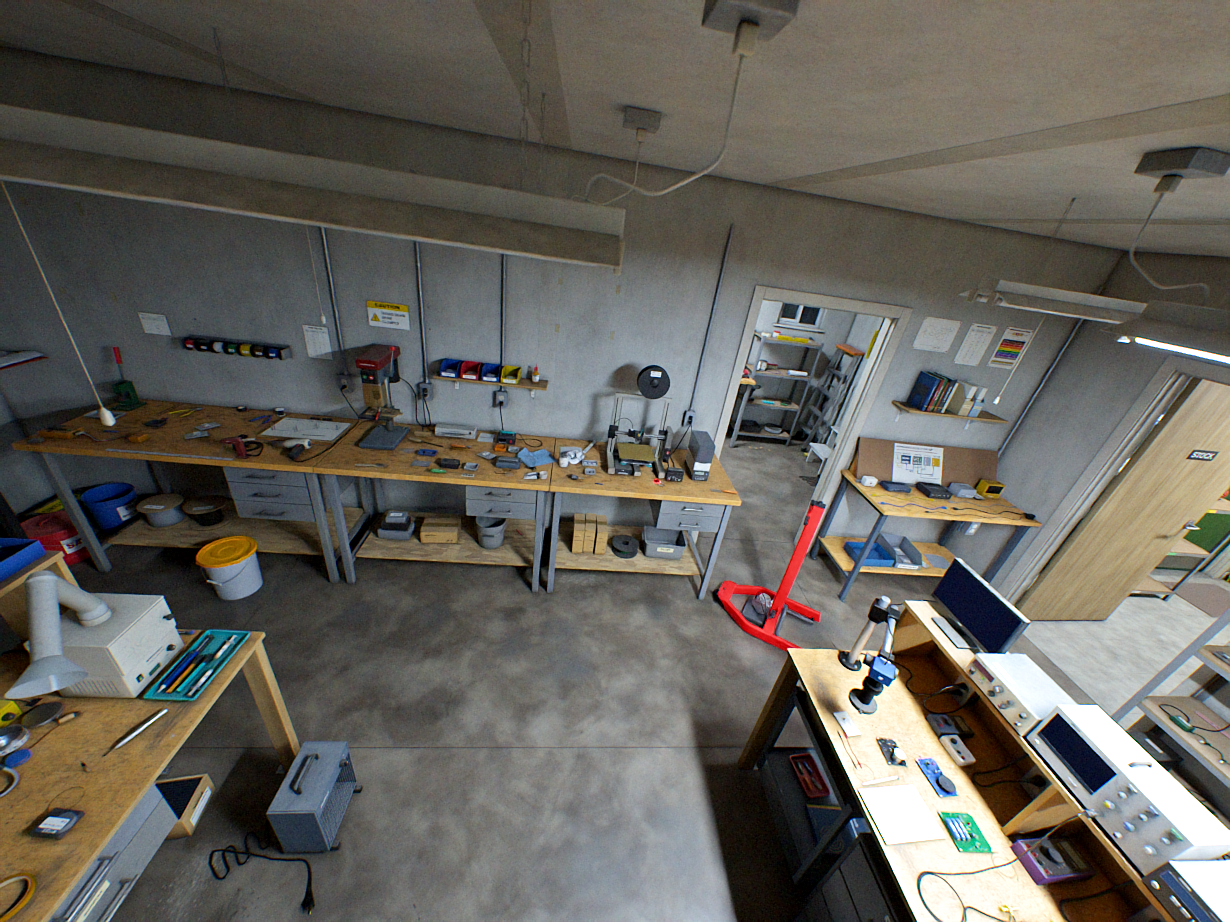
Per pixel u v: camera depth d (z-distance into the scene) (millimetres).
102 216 2378
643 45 877
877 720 1625
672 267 2724
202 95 2176
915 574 3549
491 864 1781
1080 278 2955
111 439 2412
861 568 3494
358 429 2903
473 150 2366
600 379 3035
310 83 1761
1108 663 3271
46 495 3066
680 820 2008
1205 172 958
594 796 2043
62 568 1319
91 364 2734
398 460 2641
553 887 1747
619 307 2815
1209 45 585
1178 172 983
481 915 1650
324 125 2267
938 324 3030
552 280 2706
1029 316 3055
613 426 2899
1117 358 2877
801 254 2746
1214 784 2312
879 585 3692
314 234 2494
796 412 6187
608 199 2523
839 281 2843
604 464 2961
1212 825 991
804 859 1734
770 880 1863
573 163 2428
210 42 1384
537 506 2740
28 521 2668
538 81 1231
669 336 2929
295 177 642
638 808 2026
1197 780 2372
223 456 2424
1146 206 1552
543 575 3240
